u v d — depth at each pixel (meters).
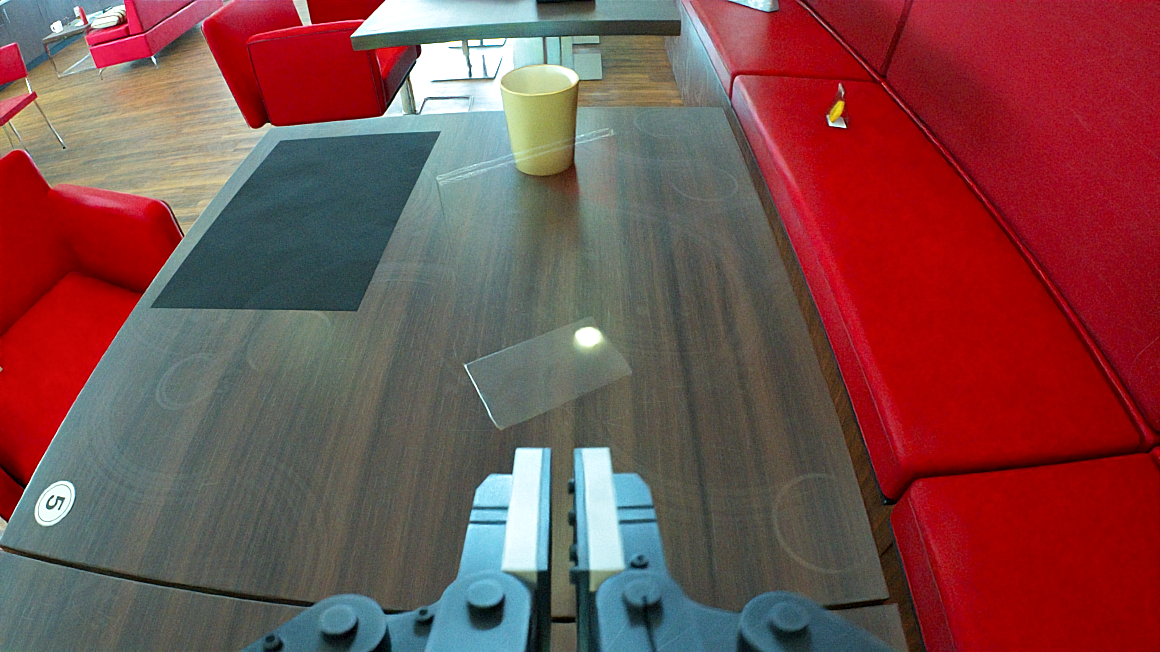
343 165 0.702
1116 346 0.836
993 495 0.713
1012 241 1.131
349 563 0.350
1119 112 0.823
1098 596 0.592
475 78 3.500
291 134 0.778
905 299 0.993
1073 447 0.757
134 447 0.410
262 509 0.376
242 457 0.406
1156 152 0.749
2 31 4.680
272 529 0.366
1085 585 0.605
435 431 0.422
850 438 1.123
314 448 0.412
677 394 0.440
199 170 2.908
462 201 0.631
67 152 3.324
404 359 0.473
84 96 4.146
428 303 0.519
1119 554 0.625
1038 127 1.038
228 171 2.868
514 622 0.070
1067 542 0.650
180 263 0.578
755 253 0.555
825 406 0.426
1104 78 0.851
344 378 0.460
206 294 0.539
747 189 0.634
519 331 0.491
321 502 0.381
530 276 0.540
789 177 1.290
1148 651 0.527
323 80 1.387
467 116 0.781
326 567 0.348
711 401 0.434
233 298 0.533
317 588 0.338
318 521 0.371
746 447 0.405
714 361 0.462
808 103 1.560
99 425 0.425
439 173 0.676
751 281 0.527
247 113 1.442
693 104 2.848
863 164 1.327
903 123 1.488
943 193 1.234
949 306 0.980
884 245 1.100
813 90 1.626
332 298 0.527
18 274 0.822
